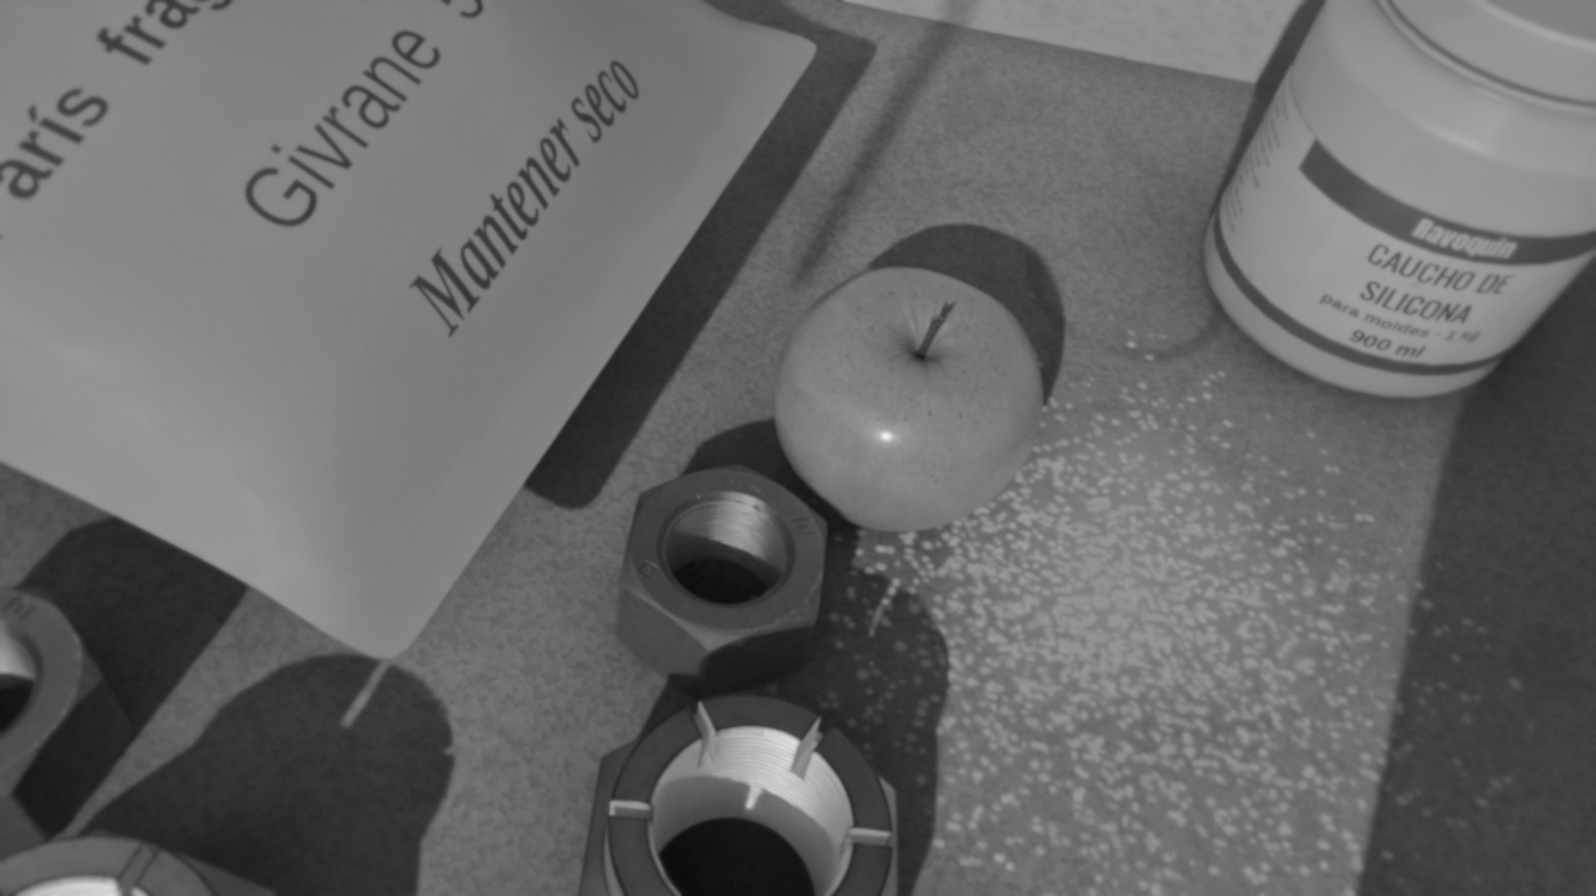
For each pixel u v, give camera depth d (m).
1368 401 0.459
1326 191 0.418
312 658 0.354
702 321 0.446
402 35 0.345
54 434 0.300
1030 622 0.387
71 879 0.265
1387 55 0.393
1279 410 0.452
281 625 0.359
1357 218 0.413
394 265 0.322
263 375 0.300
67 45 0.319
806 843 0.327
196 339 0.298
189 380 0.296
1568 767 0.380
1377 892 0.351
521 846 0.330
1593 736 0.388
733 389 0.429
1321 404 0.456
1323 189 0.418
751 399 0.427
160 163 0.311
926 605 0.387
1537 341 0.487
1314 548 0.417
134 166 0.309
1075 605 0.393
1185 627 0.393
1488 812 0.369
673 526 0.357
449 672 0.356
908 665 0.374
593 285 0.361
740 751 0.309
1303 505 0.427
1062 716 0.370
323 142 0.325
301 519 0.296
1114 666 0.382
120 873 0.267
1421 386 0.451
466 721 0.348
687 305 0.450
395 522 0.306
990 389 0.354
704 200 0.392
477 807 0.335
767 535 0.367
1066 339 0.461
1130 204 0.509
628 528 0.391
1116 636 0.388
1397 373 0.446
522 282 0.344
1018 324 0.376
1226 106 0.554
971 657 0.378
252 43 0.329
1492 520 0.433
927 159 0.512
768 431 0.420
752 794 0.328
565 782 0.341
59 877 0.265
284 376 0.301
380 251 0.321
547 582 0.377
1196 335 0.469
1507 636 0.405
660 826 0.315
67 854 0.268
